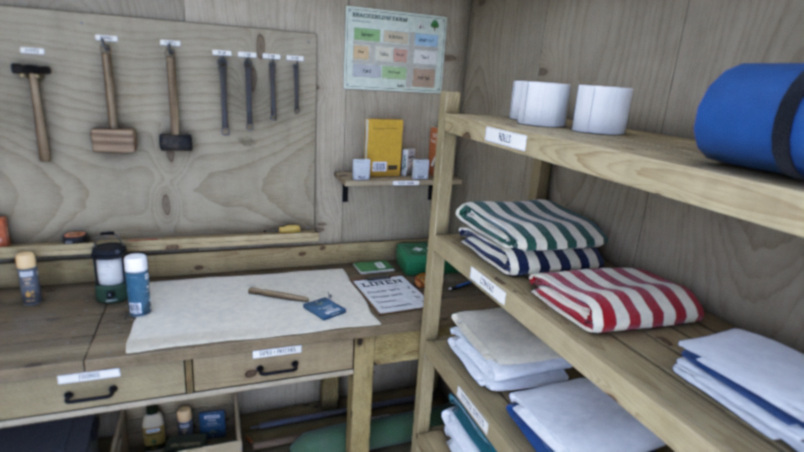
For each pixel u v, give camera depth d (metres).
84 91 1.662
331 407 2.285
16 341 1.431
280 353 1.600
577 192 1.496
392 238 2.235
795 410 0.685
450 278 2.083
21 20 1.551
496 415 1.282
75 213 1.757
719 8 1.058
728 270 1.065
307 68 1.885
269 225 2.010
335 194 2.083
